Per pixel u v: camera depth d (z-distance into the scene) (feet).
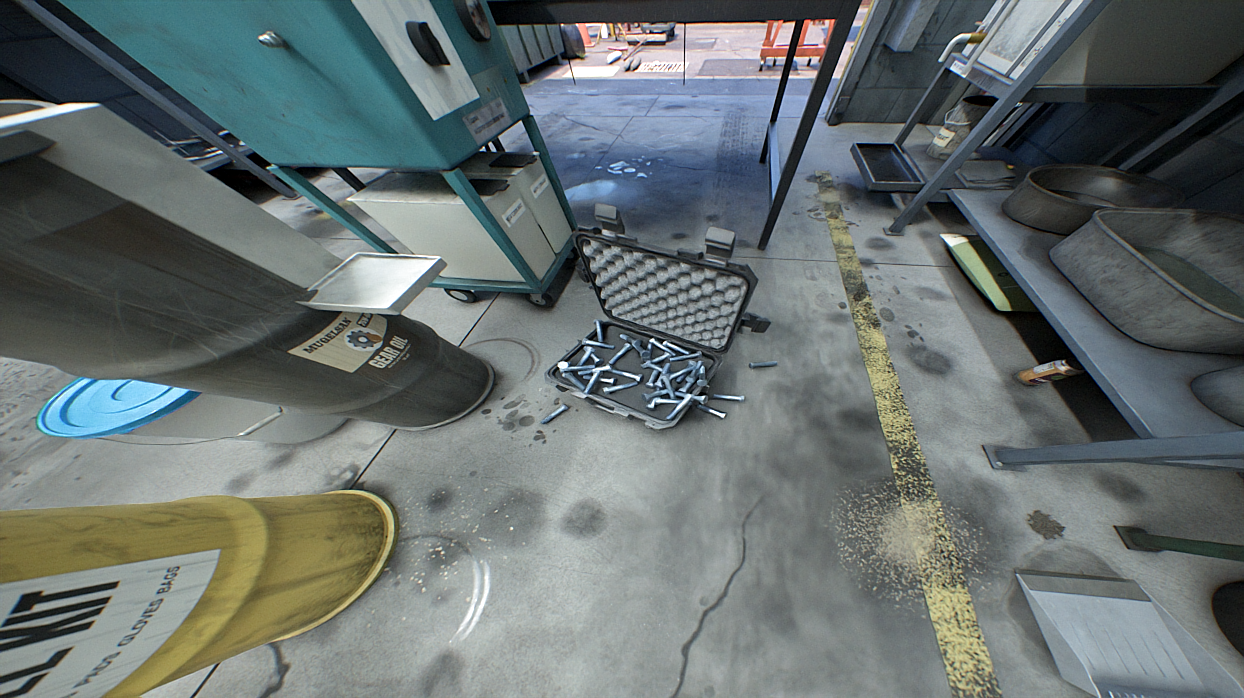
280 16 1.182
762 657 1.667
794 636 1.715
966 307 3.244
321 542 1.657
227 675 1.670
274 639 1.602
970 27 5.259
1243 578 1.826
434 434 2.501
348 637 1.754
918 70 5.852
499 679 1.638
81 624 0.970
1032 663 1.630
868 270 3.654
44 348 0.980
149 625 1.092
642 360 2.446
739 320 1.856
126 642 1.048
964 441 2.368
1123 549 1.926
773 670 1.636
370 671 1.668
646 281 1.992
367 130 1.579
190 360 1.184
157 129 4.828
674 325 2.317
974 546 1.953
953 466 2.256
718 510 2.112
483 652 1.704
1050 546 1.944
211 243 1.112
